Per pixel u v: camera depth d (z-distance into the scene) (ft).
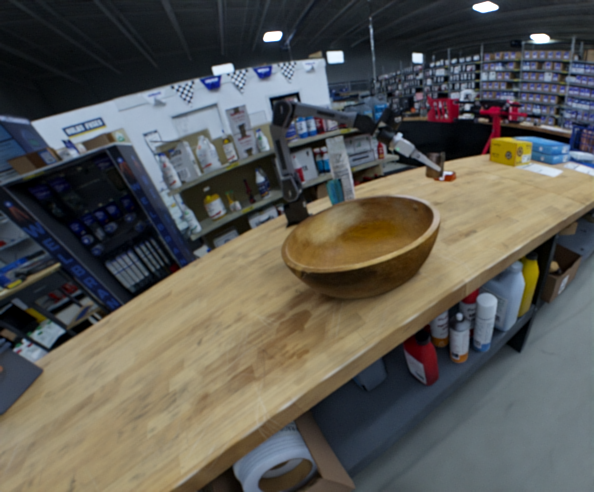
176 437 0.821
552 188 3.447
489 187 3.307
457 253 2.025
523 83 13.233
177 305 1.591
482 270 1.860
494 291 2.880
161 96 5.681
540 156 4.798
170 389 1.012
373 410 2.440
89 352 1.095
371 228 2.180
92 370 0.979
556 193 3.279
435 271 1.847
